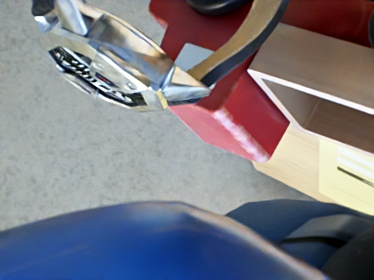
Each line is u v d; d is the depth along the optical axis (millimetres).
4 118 778
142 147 747
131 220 53
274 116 351
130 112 758
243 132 340
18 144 768
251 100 337
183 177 733
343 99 300
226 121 332
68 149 758
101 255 50
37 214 746
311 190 672
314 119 356
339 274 68
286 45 320
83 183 747
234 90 328
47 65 785
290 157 617
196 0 342
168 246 50
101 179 745
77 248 51
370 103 295
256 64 323
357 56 305
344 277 68
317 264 74
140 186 737
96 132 758
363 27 312
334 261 70
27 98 779
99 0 794
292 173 655
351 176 575
